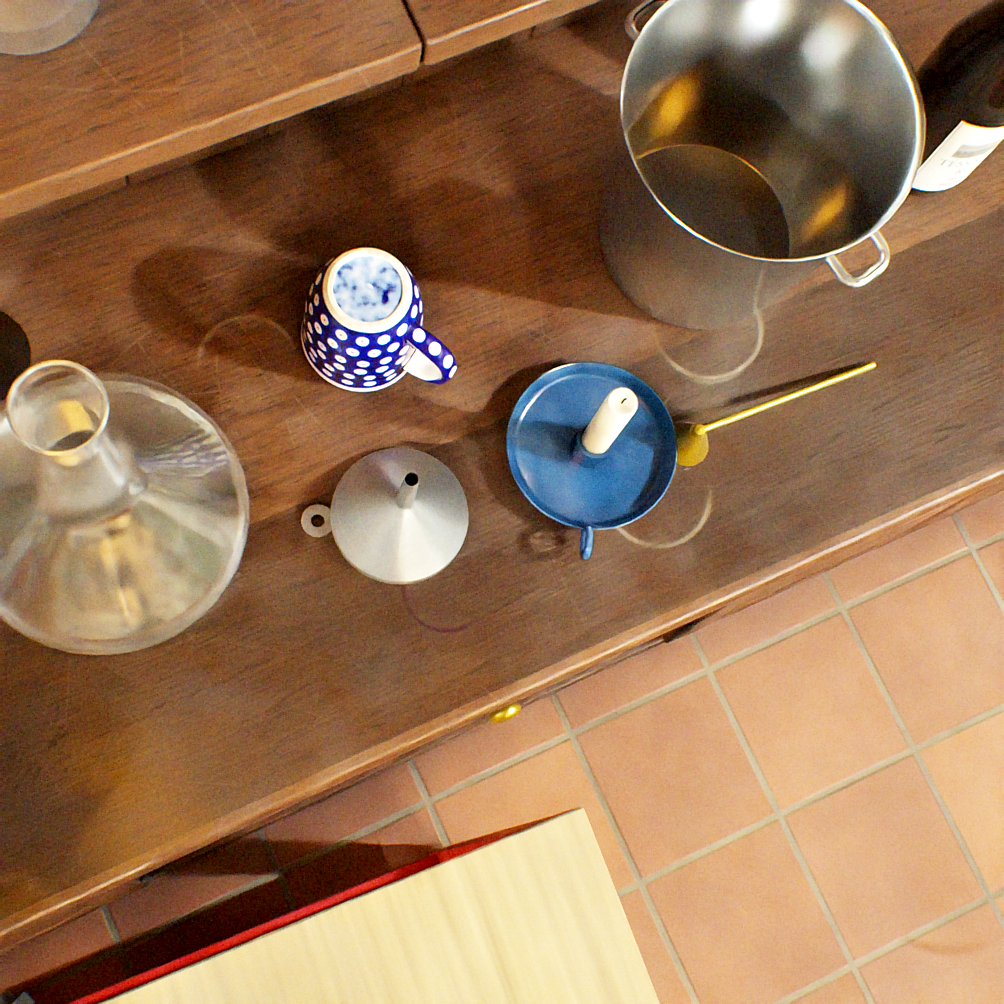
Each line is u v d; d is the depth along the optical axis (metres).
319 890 2.000
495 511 1.202
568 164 1.270
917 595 2.182
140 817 1.122
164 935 1.966
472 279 1.239
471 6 0.778
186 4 0.760
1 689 1.129
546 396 1.221
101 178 0.752
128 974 1.952
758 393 1.249
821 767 2.114
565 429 1.218
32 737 1.125
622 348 1.243
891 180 1.109
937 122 1.201
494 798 2.052
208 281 1.212
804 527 1.230
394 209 1.244
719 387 1.246
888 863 2.098
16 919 1.098
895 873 2.096
